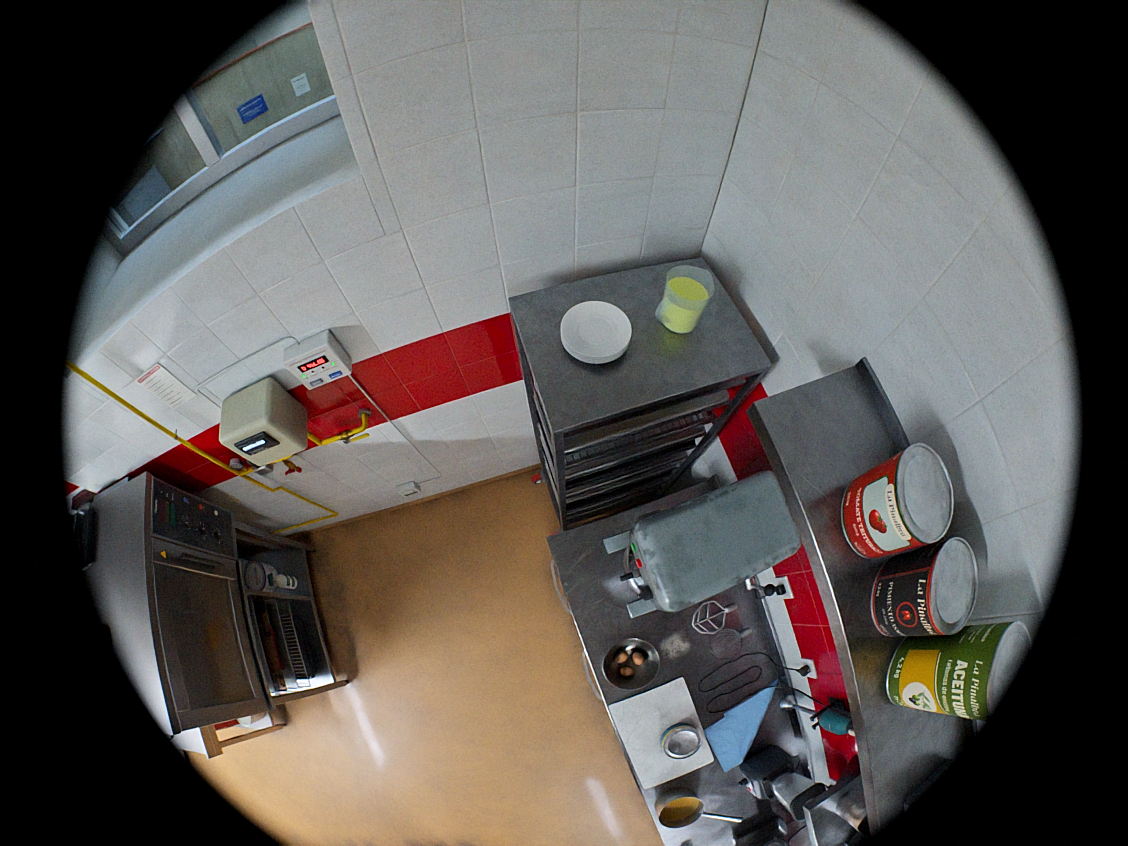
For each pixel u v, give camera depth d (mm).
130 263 618
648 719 1195
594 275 1122
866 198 489
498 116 593
